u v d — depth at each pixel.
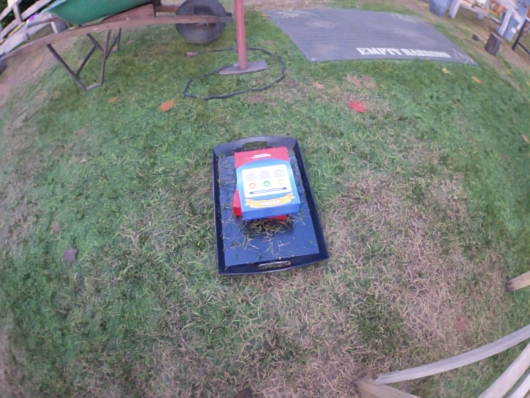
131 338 0.597
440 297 0.667
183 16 1.091
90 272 0.686
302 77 1.148
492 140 1.038
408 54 1.393
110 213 0.789
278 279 0.696
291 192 0.703
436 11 2.079
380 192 0.838
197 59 1.250
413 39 1.549
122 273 0.688
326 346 0.615
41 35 2.134
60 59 0.941
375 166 0.903
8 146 0.979
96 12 0.805
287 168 0.741
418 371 0.413
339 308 0.664
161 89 1.106
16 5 1.410
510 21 2.158
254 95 1.079
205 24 1.177
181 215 0.792
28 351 0.517
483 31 2.253
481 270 0.710
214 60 1.234
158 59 1.270
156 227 0.773
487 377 0.520
